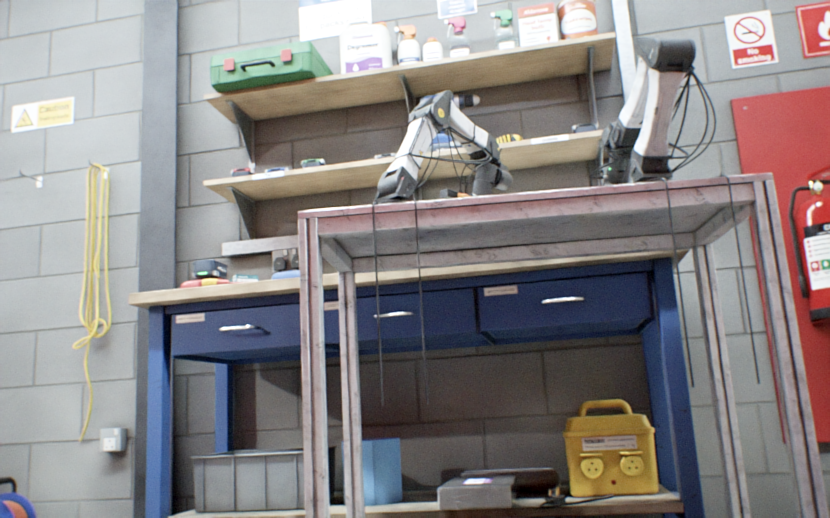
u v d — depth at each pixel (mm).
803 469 1288
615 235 1790
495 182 2047
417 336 2018
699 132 2455
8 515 2404
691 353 2327
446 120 1847
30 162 3010
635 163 1646
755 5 2497
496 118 2618
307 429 1386
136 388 2584
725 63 2481
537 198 1433
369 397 2522
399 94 2663
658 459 2215
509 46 2556
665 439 2221
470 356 2475
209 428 2625
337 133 2740
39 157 3005
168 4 2868
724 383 1719
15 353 2853
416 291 2043
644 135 1629
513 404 2415
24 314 2878
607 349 2385
